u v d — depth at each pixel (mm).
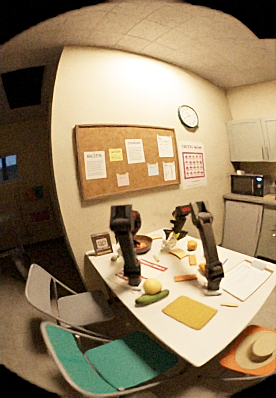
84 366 274
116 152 1161
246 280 638
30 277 701
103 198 1187
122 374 344
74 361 276
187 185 1630
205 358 271
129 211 637
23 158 2384
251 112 1725
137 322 1111
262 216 1623
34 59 654
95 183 1119
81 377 188
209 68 1289
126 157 1213
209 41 688
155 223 1486
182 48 908
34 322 930
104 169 1136
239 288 597
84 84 900
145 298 605
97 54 837
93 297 992
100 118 1051
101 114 1047
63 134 937
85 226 1143
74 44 657
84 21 321
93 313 824
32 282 702
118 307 1323
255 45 482
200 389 267
